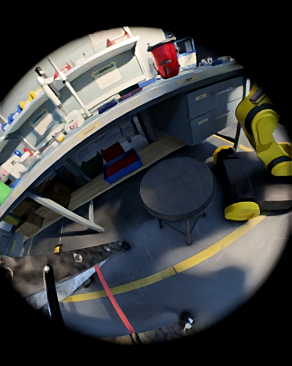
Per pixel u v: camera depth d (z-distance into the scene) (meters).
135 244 0.772
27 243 1.445
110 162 1.172
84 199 1.082
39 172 0.392
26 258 0.173
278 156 0.352
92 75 0.648
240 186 0.496
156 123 0.953
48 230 1.381
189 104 0.444
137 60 0.650
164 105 0.637
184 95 0.427
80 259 0.334
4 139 0.581
